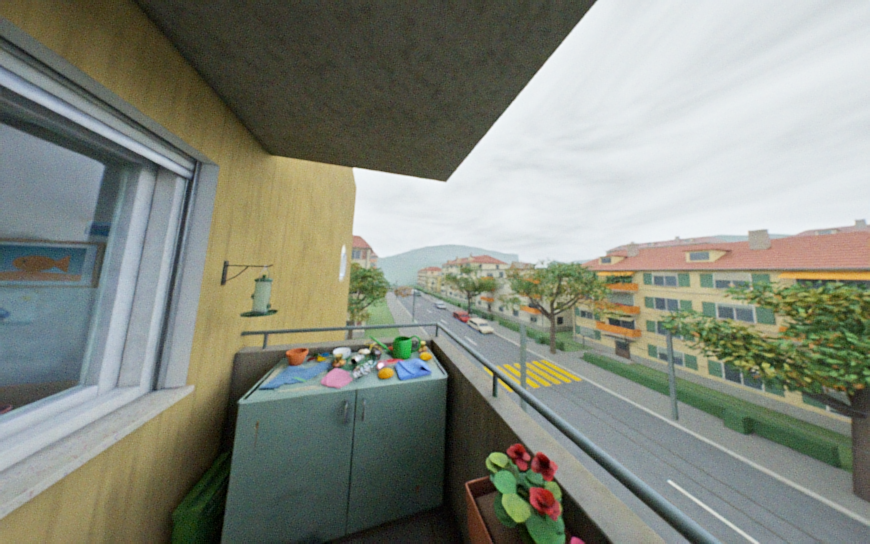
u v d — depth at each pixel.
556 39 0.631
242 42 0.661
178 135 0.714
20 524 0.436
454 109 0.910
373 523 0.848
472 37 0.631
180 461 0.815
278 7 0.571
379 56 0.694
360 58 0.702
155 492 0.723
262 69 0.750
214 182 0.897
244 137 1.056
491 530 0.427
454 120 0.976
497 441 0.668
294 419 0.802
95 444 0.537
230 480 0.733
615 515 0.394
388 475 0.880
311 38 0.645
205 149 0.827
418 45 0.657
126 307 0.735
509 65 0.713
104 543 0.586
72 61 0.462
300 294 2.061
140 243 0.764
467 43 0.648
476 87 0.800
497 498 0.424
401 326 1.396
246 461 0.750
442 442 0.957
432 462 0.936
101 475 0.568
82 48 0.476
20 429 0.525
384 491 0.870
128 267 0.732
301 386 0.879
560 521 0.378
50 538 0.481
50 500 0.476
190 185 0.870
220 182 0.918
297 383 0.901
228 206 0.978
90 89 0.528
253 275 1.224
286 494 0.775
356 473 0.846
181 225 0.842
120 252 0.717
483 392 0.792
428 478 0.925
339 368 1.044
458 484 0.905
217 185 0.902
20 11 0.393
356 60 0.709
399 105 0.896
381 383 0.918
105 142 0.647
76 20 0.464
